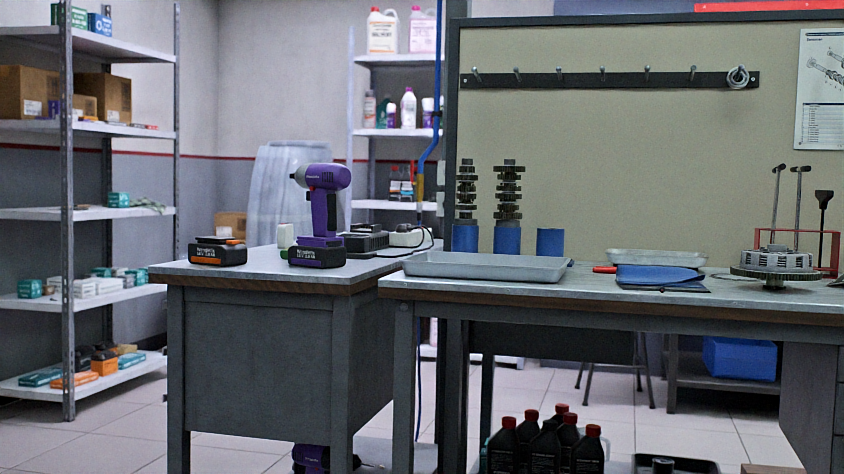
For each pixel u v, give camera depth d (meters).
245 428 1.833
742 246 2.090
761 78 2.052
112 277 4.300
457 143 2.254
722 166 2.089
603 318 1.617
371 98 4.918
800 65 2.025
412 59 4.789
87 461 3.104
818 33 2.010
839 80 2.005
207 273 1.786
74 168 4.225
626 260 1.977
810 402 1.720
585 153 2.171
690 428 3.712
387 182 5.406
